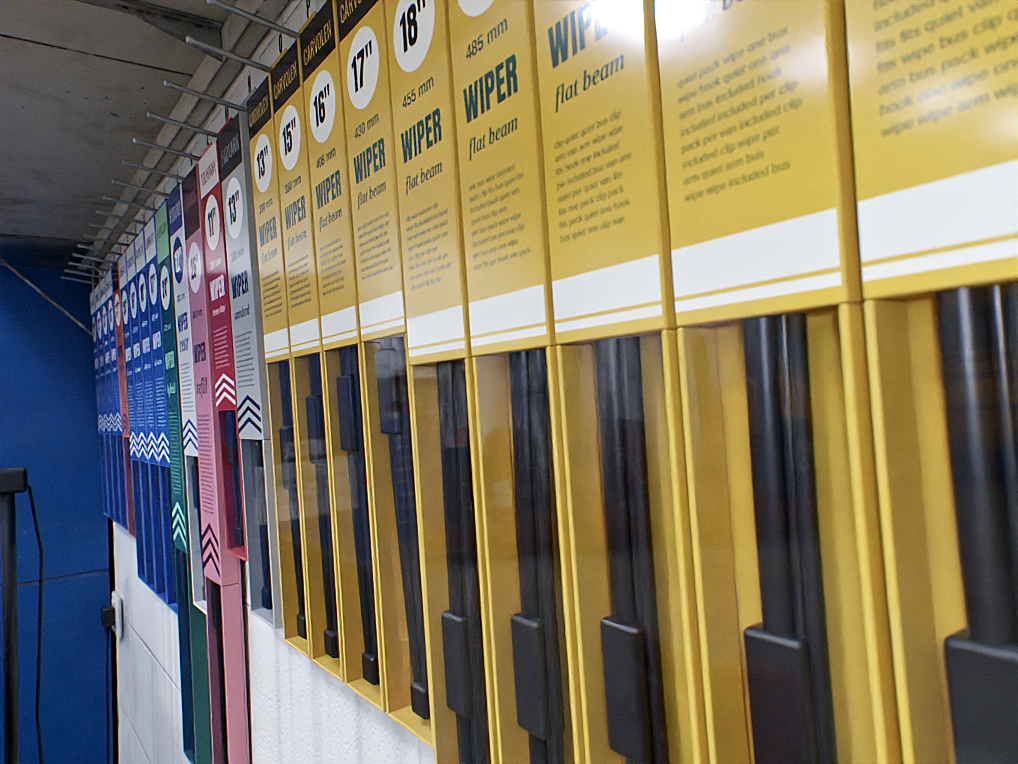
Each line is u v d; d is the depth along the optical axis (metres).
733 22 0.244
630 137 0.284
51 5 0.733
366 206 0.481
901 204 0.203
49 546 1.621
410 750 0.519
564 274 0.320
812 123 0.223
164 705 1.246
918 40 0.198
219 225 0.771
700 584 0.267
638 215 0.282
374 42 0.459
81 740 1.638
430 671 0.436
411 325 0.436
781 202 0.232
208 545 0.863
